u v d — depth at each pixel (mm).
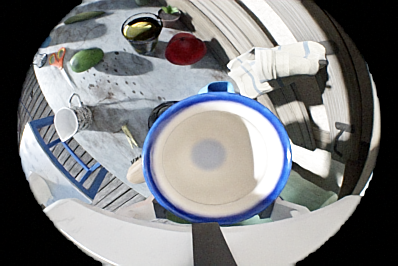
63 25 194
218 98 90
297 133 327
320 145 289
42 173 301
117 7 255
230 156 172
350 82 110
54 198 328
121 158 370
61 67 249
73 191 362
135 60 325
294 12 103
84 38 257
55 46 217
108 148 353
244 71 219
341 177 328
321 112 292
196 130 172
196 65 373
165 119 85
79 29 237
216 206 89
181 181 149
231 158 171
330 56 116
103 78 311
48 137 903
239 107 94
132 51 317
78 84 290
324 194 300
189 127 165
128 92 340
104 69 305
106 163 359
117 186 1226
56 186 332
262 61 121
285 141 85
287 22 130
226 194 134
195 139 175
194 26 309
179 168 161
